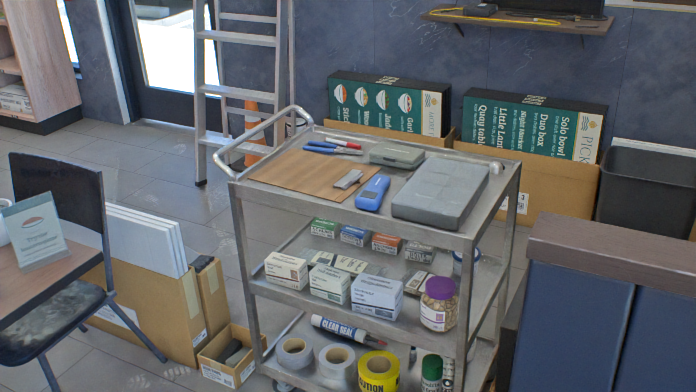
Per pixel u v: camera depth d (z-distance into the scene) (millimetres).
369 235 2102
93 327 2543
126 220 2104
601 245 1055
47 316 1905
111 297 2043
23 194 2090
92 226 1980
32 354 1772
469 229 1521
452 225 1512
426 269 1962
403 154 1830
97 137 4304
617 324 1080
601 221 2616
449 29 3003
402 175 1785
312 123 2077
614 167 2744
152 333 2340
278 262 1886
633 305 1068
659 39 2584
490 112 2904
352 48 3304
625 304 1063
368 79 3176
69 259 1634
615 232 1088
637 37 2621
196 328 2252
